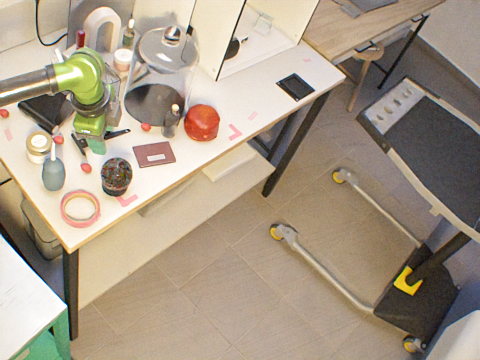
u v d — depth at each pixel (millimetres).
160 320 1754
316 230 2214
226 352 1756
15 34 1286
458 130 1766
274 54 1614
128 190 1144
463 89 3375
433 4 2331
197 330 1774
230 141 1330
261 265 2023
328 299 2019
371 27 1958
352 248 2214
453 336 1522
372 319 2022
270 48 1626
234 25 1295
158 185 1178
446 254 1832
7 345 977
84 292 1537
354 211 2349
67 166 1129
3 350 967
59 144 1148
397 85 1796
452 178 1588
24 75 697
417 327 1912
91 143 890
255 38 1635
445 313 2032
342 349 1898
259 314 1888
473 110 3252
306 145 2513
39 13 1300
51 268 1547
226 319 1835
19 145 1120
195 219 1834
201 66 1466
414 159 1580
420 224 2434
